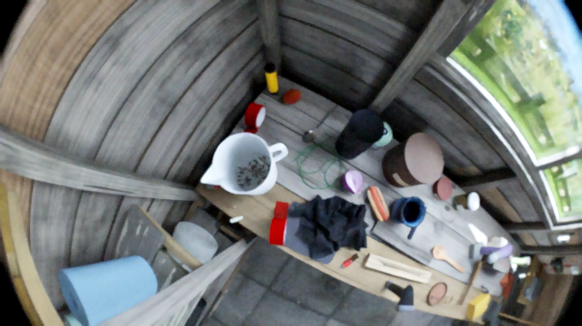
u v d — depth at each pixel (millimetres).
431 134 585
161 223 593
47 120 108
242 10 407
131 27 187
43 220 113
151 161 421
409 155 500
